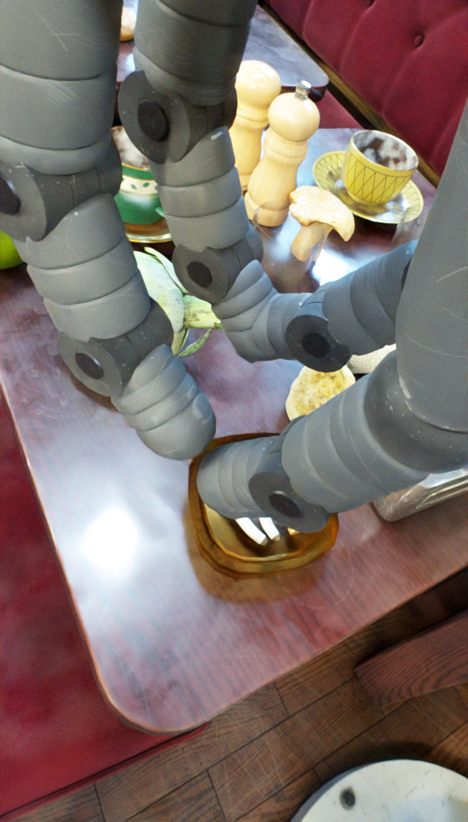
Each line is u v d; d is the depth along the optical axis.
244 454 0.107
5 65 0.066
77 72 0.068
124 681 0.307
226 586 0.353
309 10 1.422
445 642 0.718
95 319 0.095
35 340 0.430
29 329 0.435
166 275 0.389
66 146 0.076
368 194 0.636
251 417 0.439
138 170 0.480
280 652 0.337
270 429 0.437
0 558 0.543
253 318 0.130
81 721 0.483
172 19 0.090
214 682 0.318
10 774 0.457
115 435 0.398
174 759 0.814
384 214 0.660
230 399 0.444
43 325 0.441
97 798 0.765
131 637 0.321
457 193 0.051
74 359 0.105
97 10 0.064
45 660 0.501
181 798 0.789
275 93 0.546
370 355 0.476
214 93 0.101
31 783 0.469
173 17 0.090
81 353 0.101
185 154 0.107
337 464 0.083
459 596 0.871
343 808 0.792
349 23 1.318
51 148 0.075
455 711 0.958
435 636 0.733
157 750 0.529
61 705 0.483
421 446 0.071
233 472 0.107
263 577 0.363
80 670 0.503
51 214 0.082
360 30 1.293
